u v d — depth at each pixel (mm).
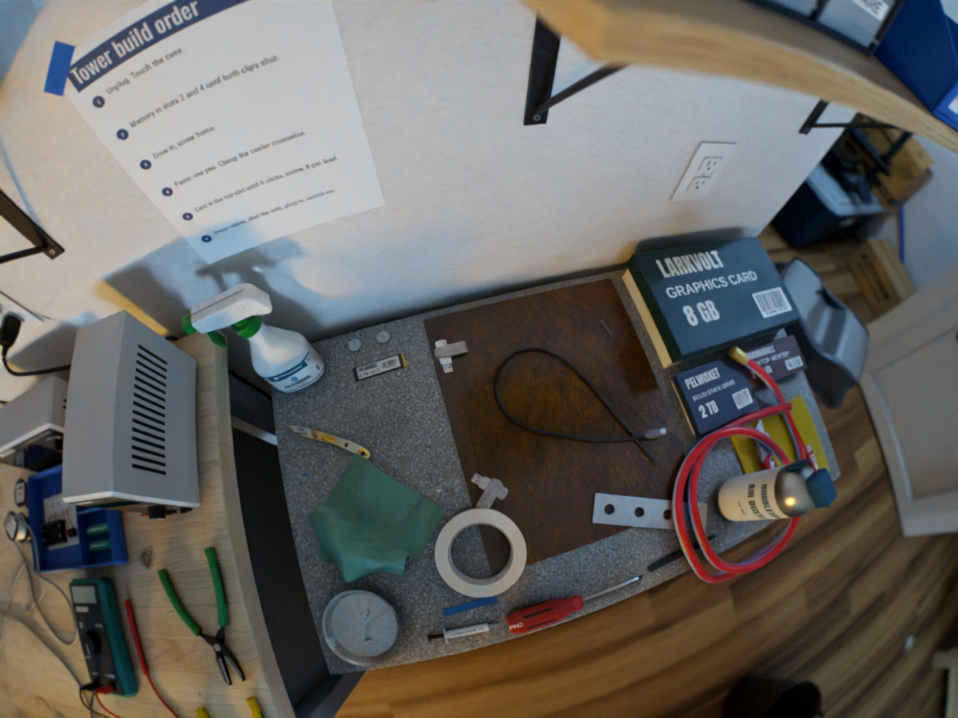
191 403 405
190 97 205
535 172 406
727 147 403
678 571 471
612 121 352
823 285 877
